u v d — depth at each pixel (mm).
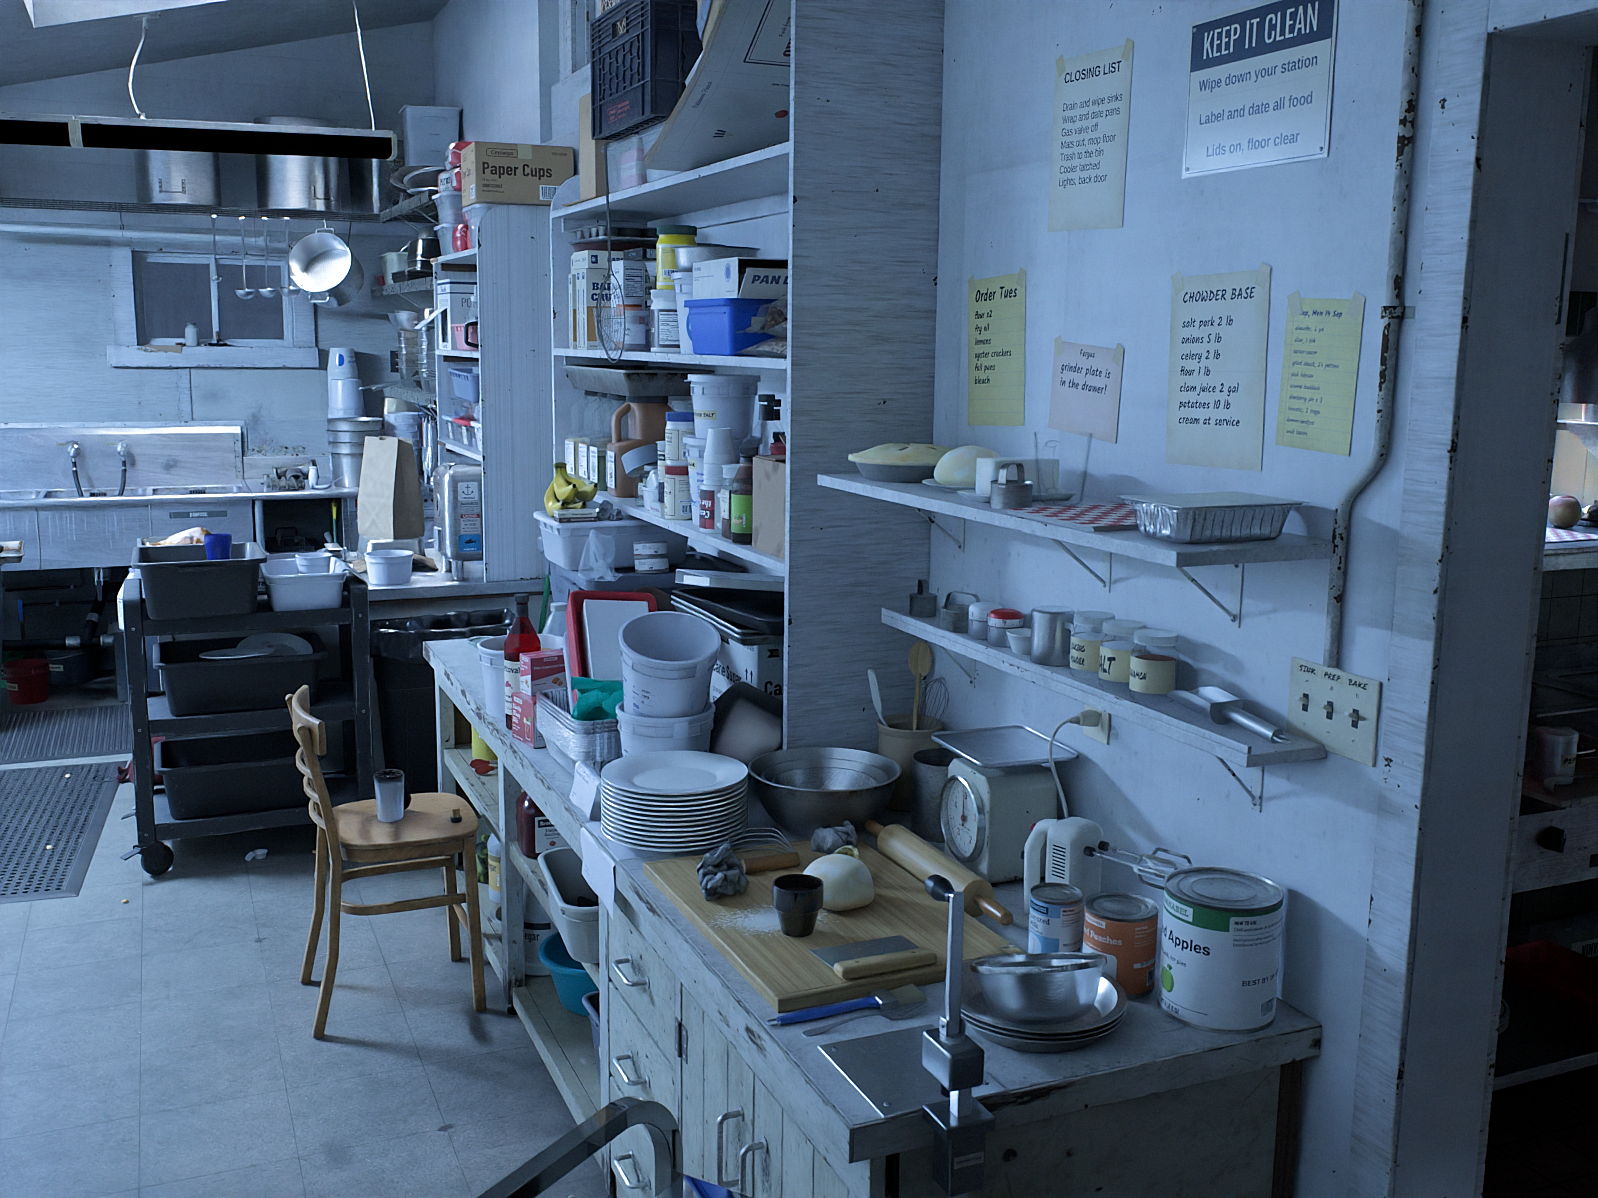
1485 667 1836
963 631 2711
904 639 2993
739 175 3160
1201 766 2233
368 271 7691
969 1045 1752
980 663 2825
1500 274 1744
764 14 2786
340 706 4800
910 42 2795
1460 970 1904
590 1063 3341
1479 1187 1985
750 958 2159
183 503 6852
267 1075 3429
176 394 7419
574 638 3126
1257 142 2044
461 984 3922
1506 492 1803
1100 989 2045
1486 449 1779
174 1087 3370
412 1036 3629
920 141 2835
